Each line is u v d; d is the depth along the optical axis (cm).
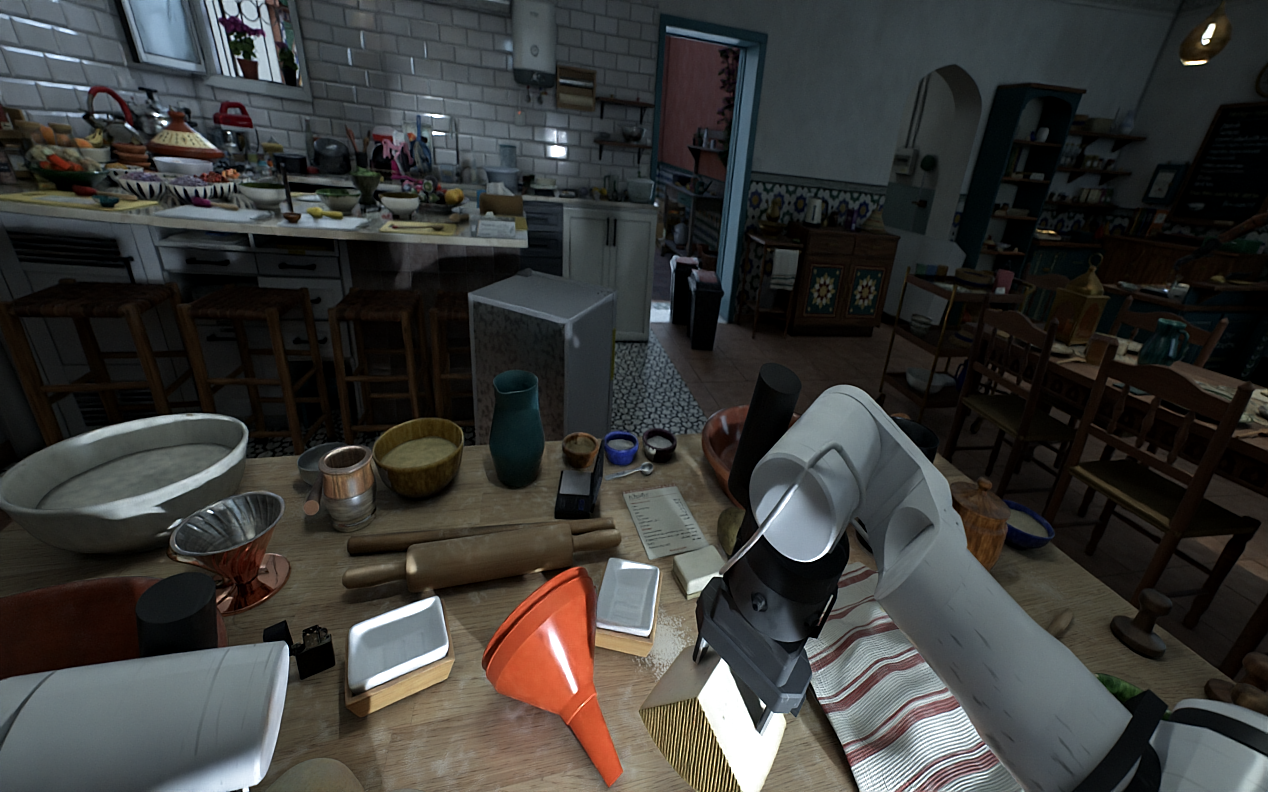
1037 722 28.7
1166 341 231.8
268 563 76.7
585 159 422.8
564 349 185.5
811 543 32.2
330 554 80.0
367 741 57.5
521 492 98.3
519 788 55.0
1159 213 521.0
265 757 31.1
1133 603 205.4
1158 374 193.9
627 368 388.0
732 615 44.8
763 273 456.7
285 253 241.5
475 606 74.5
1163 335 232.5
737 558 40.2
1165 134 536.5
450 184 388.2
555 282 220.1
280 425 272.3
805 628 39.8
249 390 248.5
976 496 88.5
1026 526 99.2
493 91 387.9
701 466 112.7
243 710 29.3
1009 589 89.7
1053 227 584.1
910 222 609.1
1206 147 508.0
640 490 102.7
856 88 465.1
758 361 429.7
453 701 62.3
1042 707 28.6
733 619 44.8
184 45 330.5
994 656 29.8
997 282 327.9
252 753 29.3
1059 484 230.7
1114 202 576.0
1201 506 208.5
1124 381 204.3
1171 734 28.9
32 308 191.2
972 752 61.3
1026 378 259.4
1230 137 493.9
